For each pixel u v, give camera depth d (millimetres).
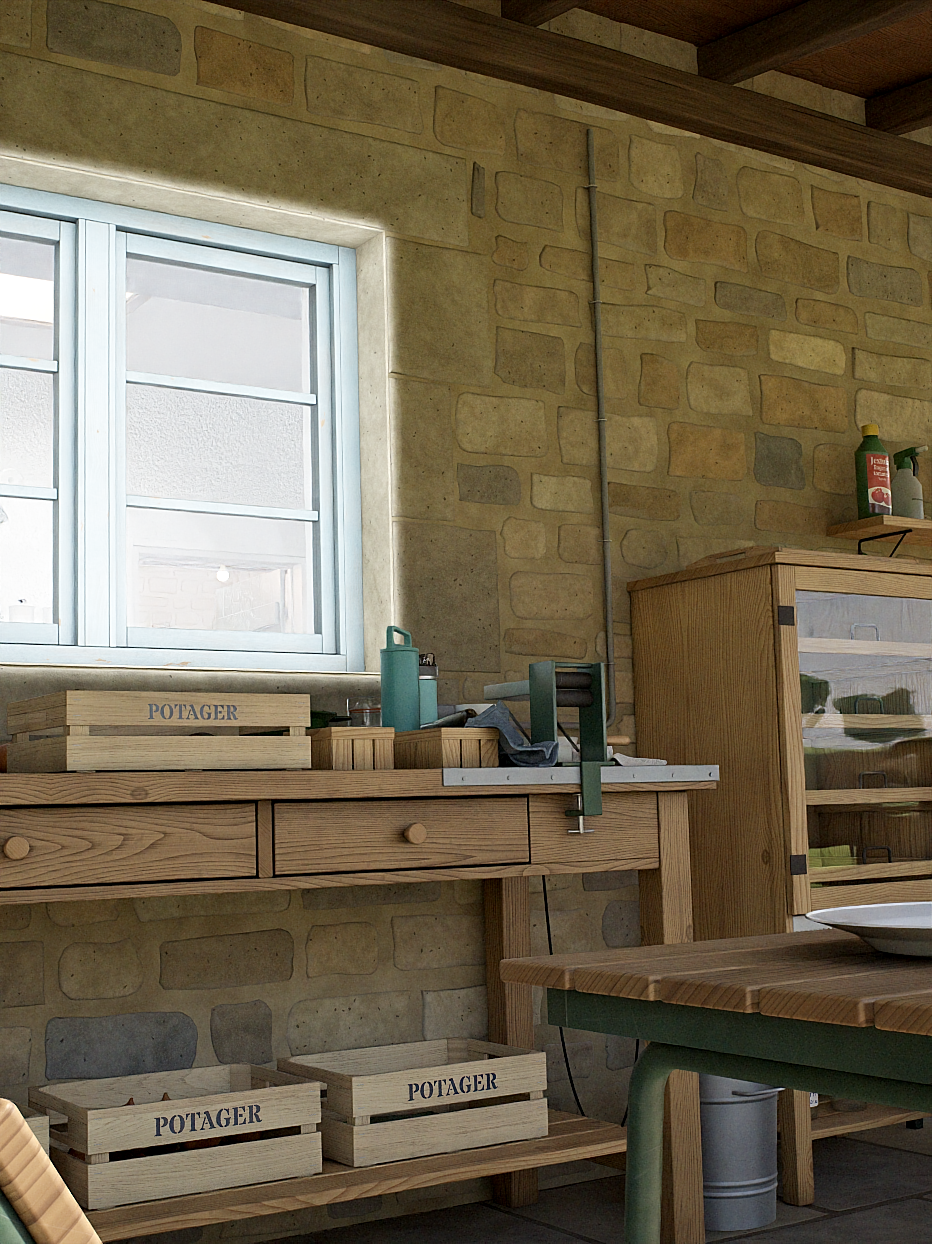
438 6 3538
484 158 3659
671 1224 2859
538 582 3605
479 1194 3354
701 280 3979
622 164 3888
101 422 3196
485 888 3389
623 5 3827
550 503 3646
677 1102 2883
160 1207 2442
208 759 2459
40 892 2299
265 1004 3133
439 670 3436
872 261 4348
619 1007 937
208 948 3080
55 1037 2899
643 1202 966
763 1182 3077
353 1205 3184
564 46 3727
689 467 3890
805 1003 786
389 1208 3235
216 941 3090
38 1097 2624
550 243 3736
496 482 3571
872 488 4050
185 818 2432
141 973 3000
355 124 3477
